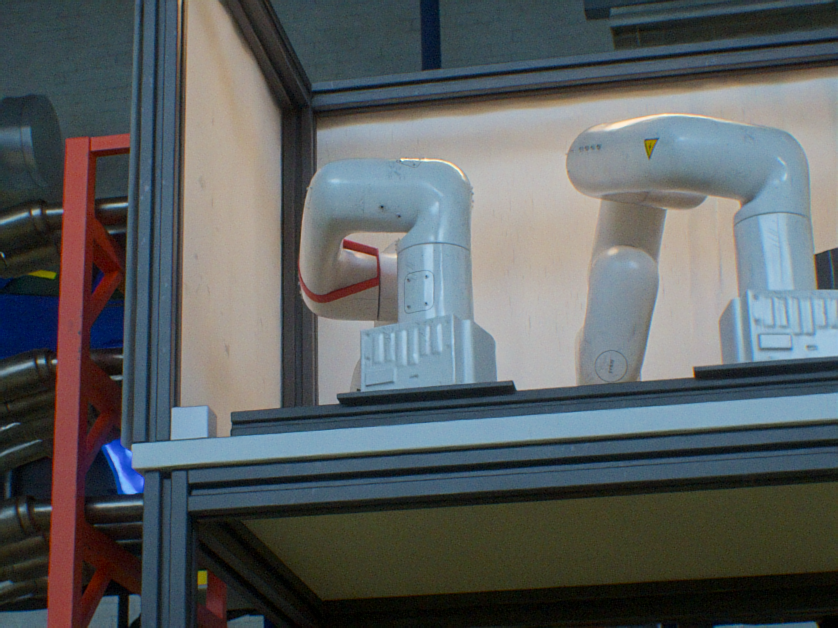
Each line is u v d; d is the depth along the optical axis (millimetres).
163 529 2038
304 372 2764
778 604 2515
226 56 2605
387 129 2910
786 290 1974
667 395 1973
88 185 3215
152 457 2043
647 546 2382
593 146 2181
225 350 2479
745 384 1957
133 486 6012
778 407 1929
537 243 2806
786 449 1935
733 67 2794
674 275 2749
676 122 2052
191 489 2046
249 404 2571
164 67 2190
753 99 2810
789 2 9462
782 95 2804
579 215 2808
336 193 2127
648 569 2495
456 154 2875
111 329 6210
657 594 2551
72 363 3112
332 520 2250
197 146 2428
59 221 3273
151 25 2211
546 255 2799
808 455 1918
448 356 2015
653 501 2190
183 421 2052
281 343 2797
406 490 1988
